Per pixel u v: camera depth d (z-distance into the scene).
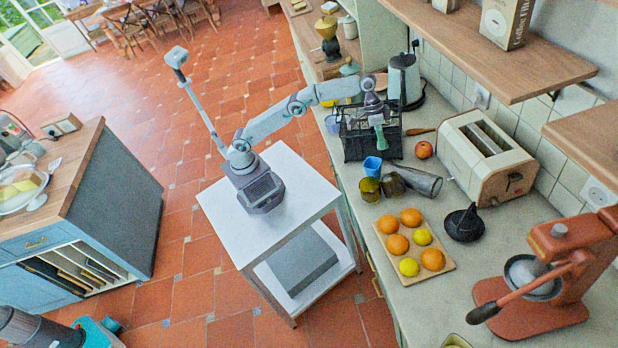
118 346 1.902
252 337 1.877
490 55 0.848
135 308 2.226
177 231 2.609
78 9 5.995
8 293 2.054
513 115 1.042
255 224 1.410
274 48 4.435
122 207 2.227
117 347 1.894
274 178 1.366
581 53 0.764
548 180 0.984
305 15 2.574
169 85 4.552
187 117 3.806
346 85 0.979
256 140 1.206
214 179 2.918
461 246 0.995
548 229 0.594
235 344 1.876
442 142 1.142
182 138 3.527
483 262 0.946
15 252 1.841
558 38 0.811
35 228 1.674
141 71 5.211
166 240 2.575
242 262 1.296
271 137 3.107
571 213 0.935
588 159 0.575
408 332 0.876
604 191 0.791
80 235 1.818
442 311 0.888
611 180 0.542
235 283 2.146
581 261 0.561
